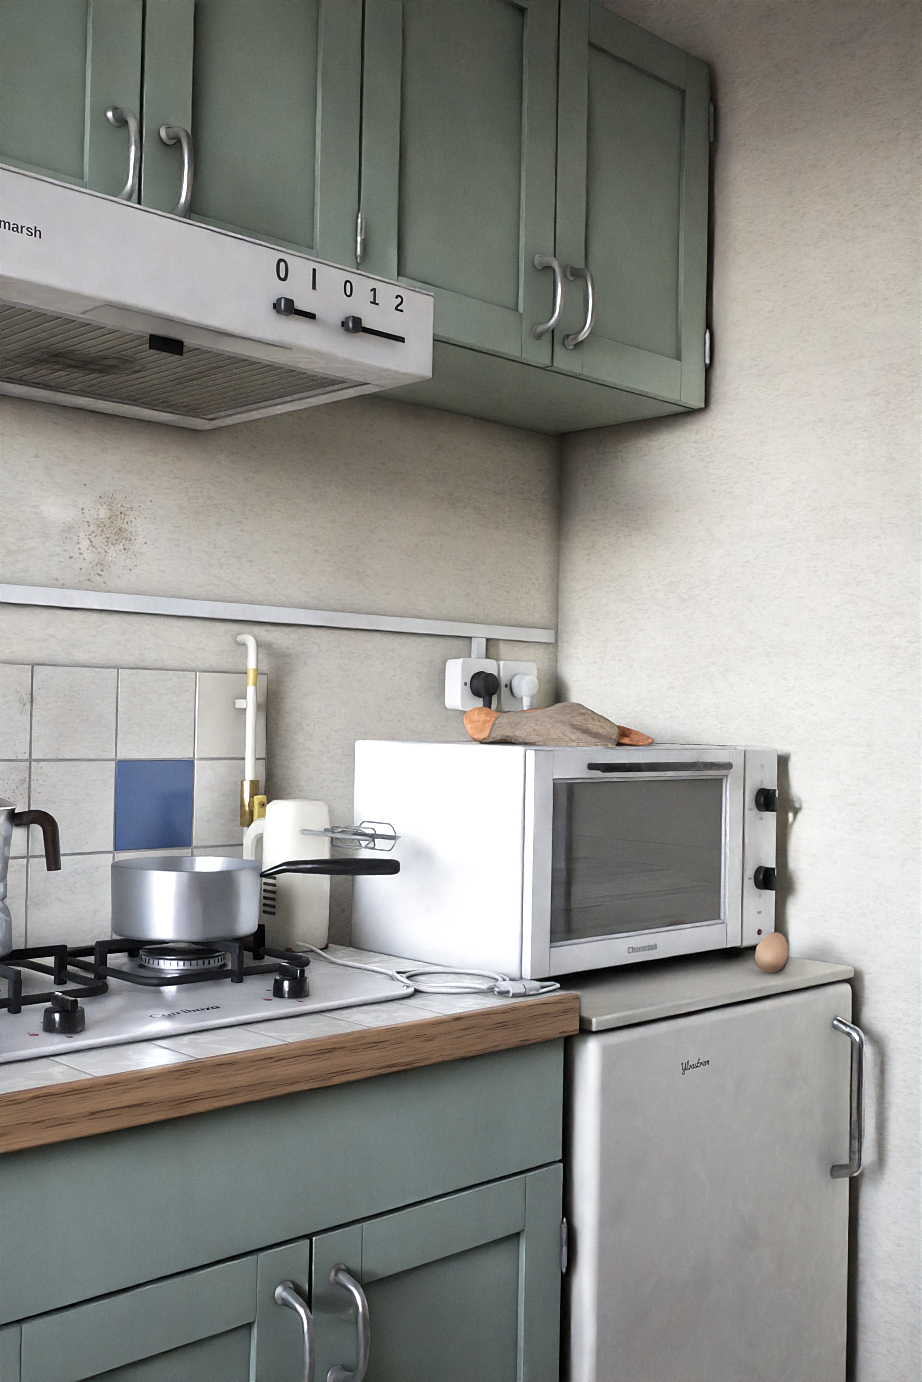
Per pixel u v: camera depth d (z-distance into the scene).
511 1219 1.543
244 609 1.989
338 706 2.121
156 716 1.897
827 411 2.086
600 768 1.742
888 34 2.031
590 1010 1.652
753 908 2.028
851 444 2.056
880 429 2.024
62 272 1.307
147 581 1.896
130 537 1.878
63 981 1.538
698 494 2.248
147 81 1.528
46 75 1.456
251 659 1.968
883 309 2.025
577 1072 1.625
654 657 2.302
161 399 1.786
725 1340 1.778
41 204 1.292
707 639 2.229
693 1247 1.733
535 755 1.713
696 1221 1.737
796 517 2.119
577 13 2.006
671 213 2.166
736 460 2.198
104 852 1.845
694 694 2.244
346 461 2.131
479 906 1.765
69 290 1.313
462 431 2.297
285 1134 1.336
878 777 2.011
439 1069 1.472
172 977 1.512
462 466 2.297
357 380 1.650
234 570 1.992
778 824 2.127
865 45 2.057
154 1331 1.237
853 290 2.061
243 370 1.624
